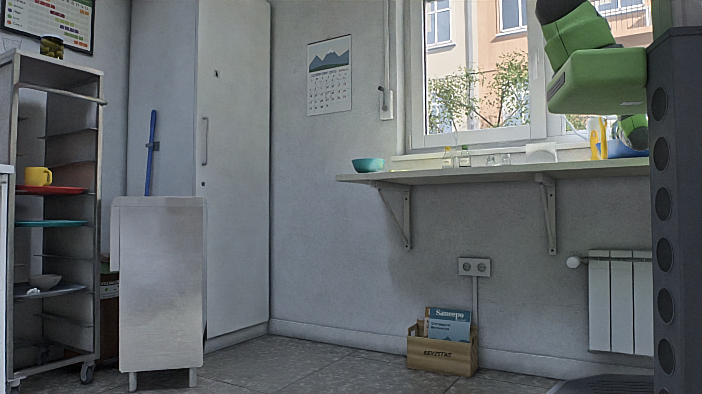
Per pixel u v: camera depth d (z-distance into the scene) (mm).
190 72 2351
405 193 2329
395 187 2183
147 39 2548
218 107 2448
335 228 2572
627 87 921
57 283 1938
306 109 2703
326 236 2600
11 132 1645
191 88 2342
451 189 2240
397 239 2377
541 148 1945
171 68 2430
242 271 2573
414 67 2448
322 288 2602
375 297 2430
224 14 2498
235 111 2557
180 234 1869
